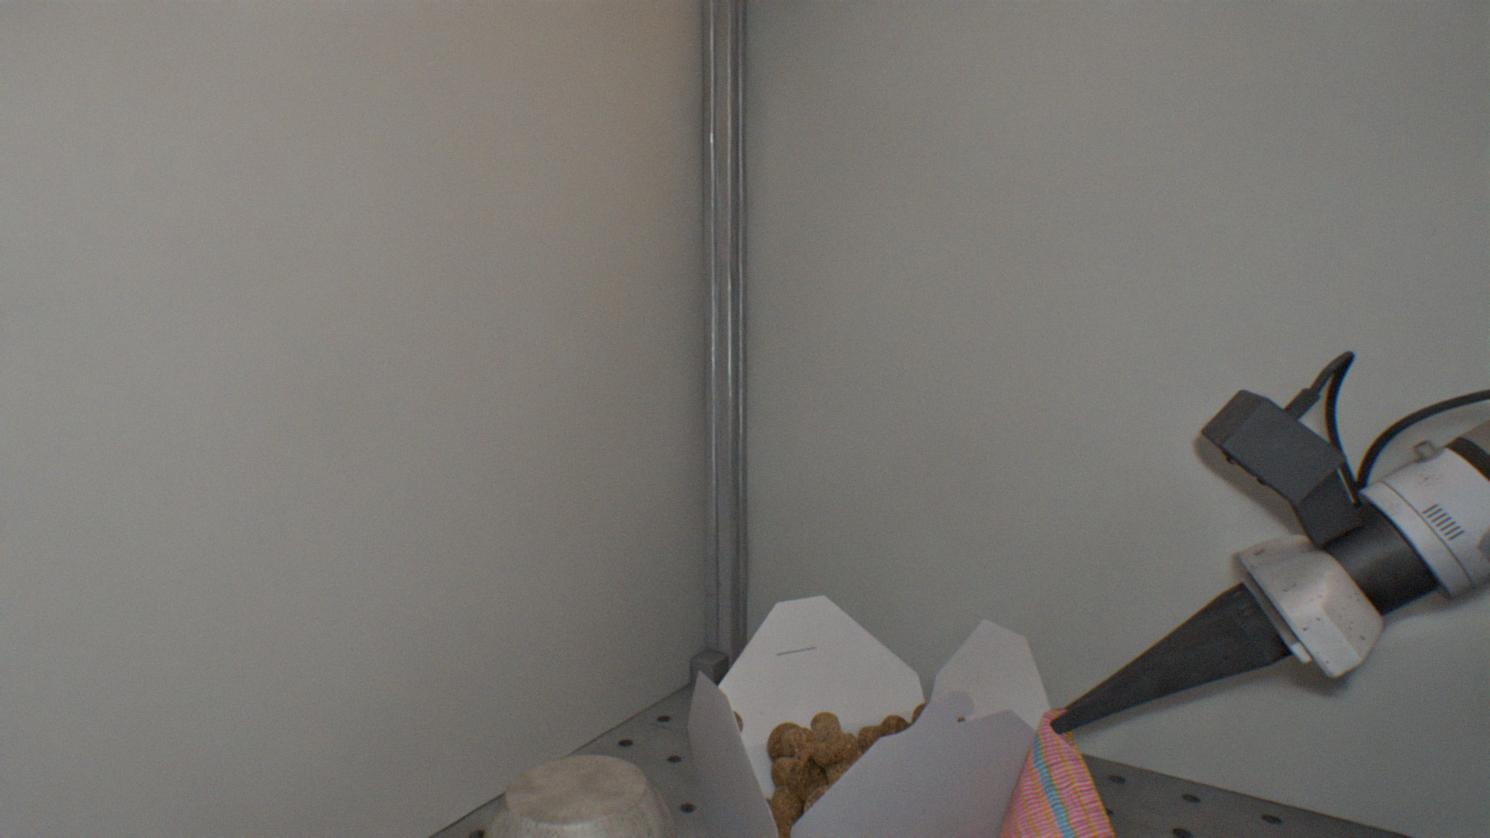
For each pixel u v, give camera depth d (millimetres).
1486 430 419
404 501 570
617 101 717
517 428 648
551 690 697
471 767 632
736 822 523
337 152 516
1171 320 650
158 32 433
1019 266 705
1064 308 690
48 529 408
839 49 768
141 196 432
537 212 651
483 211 609
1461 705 582
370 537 551
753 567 873
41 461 405
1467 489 408
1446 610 581
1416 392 577
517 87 627
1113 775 686
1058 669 722
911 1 730
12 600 399
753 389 852
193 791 471
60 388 409
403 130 552
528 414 657
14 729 402
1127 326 667
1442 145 557
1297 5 590
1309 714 629
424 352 576
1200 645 457
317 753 530
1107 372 678
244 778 494
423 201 568
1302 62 592
